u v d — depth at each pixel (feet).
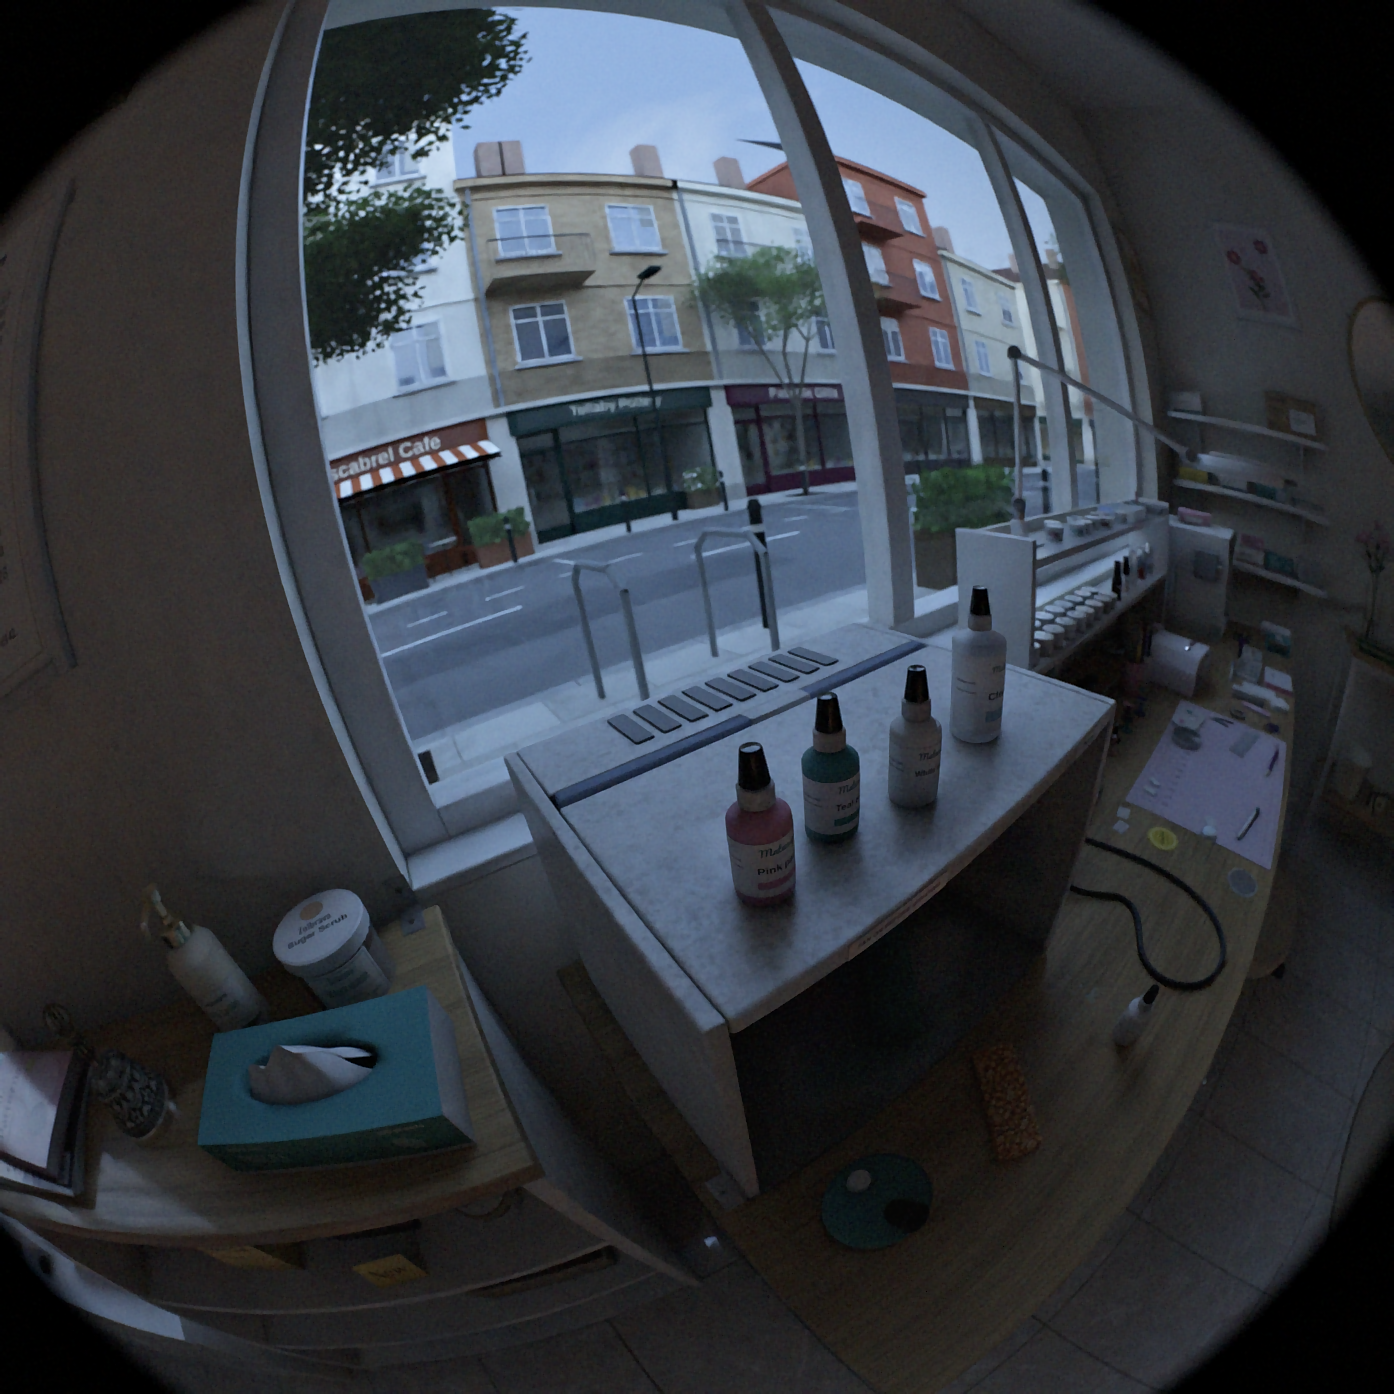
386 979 1.307
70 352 0.532
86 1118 0.623
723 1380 1.430
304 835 1.401
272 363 1.095
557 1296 1.510
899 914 0.783
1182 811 1.858
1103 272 3.142
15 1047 0.692
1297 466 2.617
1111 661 3.329
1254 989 2.406
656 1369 1.554
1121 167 2.205
